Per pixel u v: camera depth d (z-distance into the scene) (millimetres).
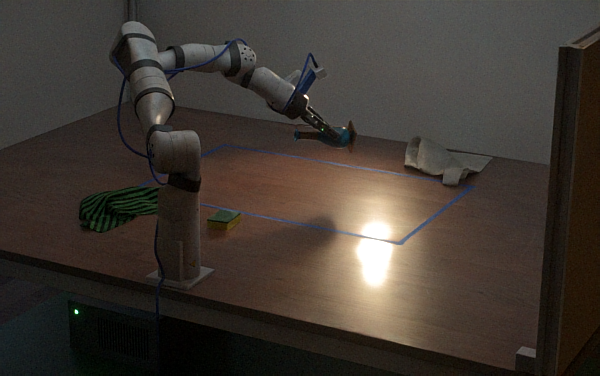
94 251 3059
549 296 2416
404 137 3930
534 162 3748
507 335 2635
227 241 3127
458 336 2629
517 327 2672
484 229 3219
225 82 4191
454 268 2975
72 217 3280
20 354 3757
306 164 3714
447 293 2837
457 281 2902
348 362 3724
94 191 3474
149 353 3649
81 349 3774
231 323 2804
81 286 2989
